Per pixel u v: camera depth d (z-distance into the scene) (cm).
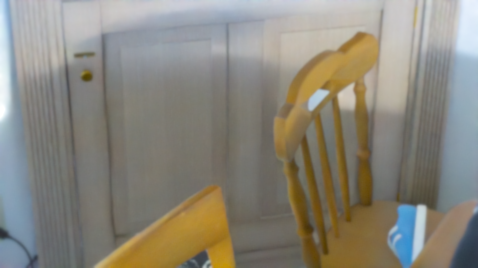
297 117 157.9
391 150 237.5
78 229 227.9
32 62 204.8
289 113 153.9
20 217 223.8
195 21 210.3
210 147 226.0
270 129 228.0
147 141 221.5
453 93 235.6
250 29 214.1
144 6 206.1
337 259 173.2
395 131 235.2
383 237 179.0
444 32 223.9
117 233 232.1
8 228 221.2
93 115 215.2
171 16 208.5
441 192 248.8
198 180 229.4
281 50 218.5
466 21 226.3
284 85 222.8
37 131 212.8
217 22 211.5
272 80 222.0
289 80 222.5
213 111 222.1
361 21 220.1
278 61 219.9
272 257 244.5
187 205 126.1
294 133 155.7
